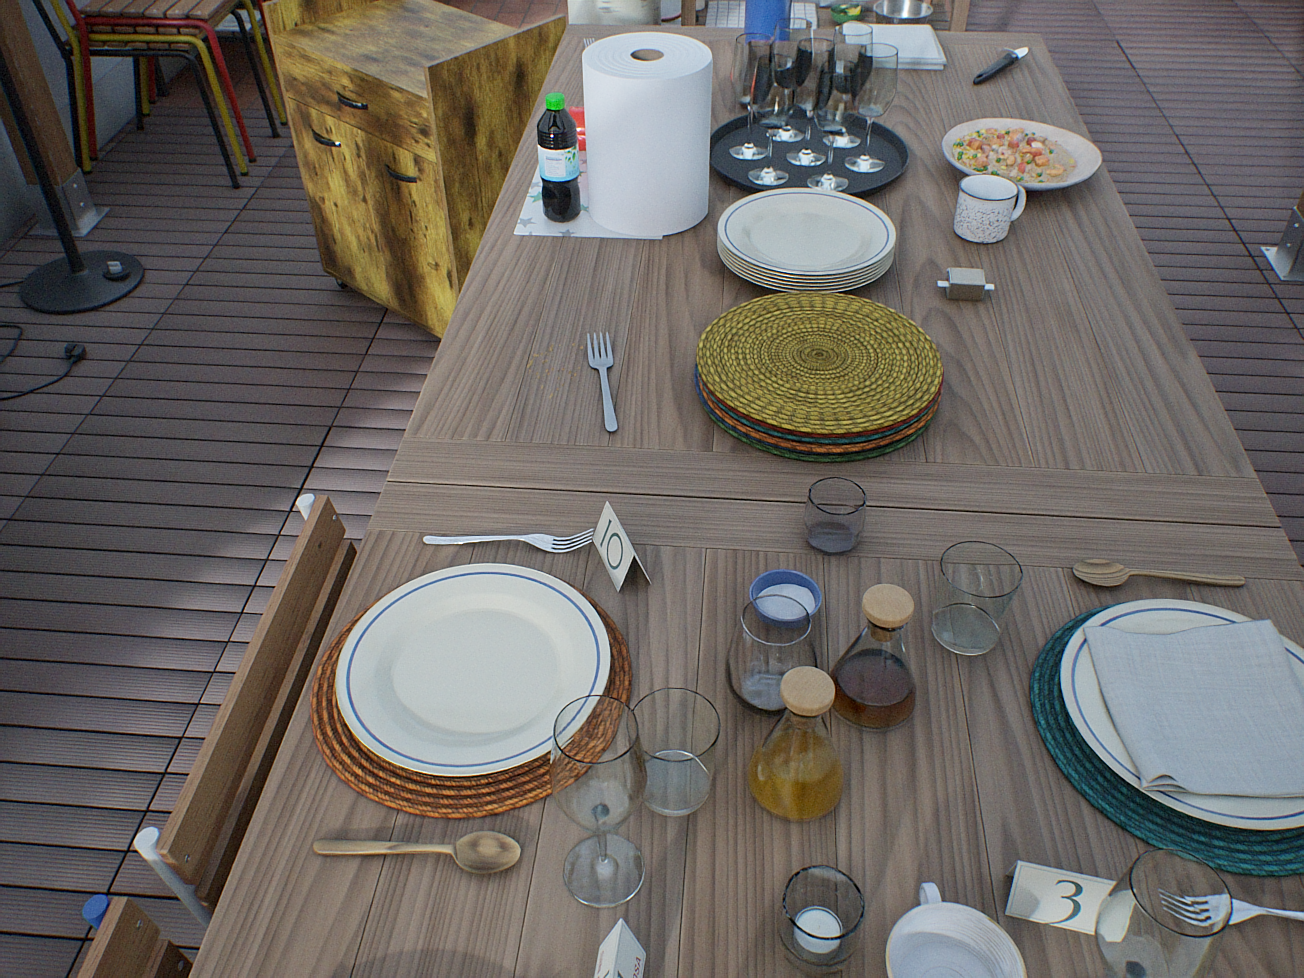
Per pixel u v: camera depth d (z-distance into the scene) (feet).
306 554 4.107
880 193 6.344
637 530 4.291
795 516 4.340
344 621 3.957
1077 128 6.965
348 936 3.087
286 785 3.453
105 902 3.057
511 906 3.148
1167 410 4.816
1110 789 3.383
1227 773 3.370
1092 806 3.368
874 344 4.922
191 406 9.032
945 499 4.404
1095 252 5.825
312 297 10.249
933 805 3.376
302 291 10.329
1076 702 3.540
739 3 13.804
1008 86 7.471
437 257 8.783
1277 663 3.647
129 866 5.980
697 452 4.638
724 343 4.938
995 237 5.876
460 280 8.775
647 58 5.775
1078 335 5.252
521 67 8.280
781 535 4.261
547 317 5.417
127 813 6.223
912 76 7.617
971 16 15.590
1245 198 11.493
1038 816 3.344
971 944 2.976
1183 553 4.166
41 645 7.149
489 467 4.580
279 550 7.777
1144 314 5.381
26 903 5.827
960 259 5.786
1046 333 5.268
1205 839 3.253
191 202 11.678
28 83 10.329
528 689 3.661
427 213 8.567
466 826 3.339
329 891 3.188
